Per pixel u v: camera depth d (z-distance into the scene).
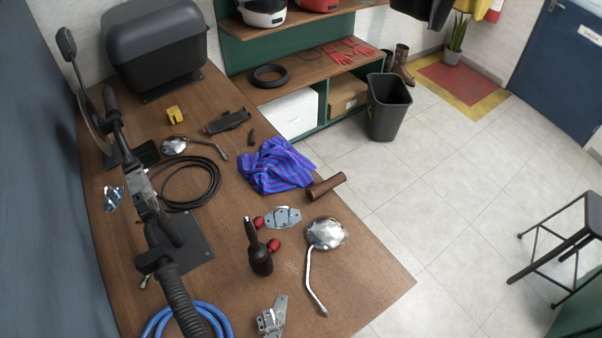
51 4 0.918
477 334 1.257
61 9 0.961
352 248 0.750
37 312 0.353
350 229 0.785
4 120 0.489
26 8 0.825
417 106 2.358
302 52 1.942
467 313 1.332
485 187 1.833
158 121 1.073
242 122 1.053
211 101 1.137
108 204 0.834
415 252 1.569
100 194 0.861
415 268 1.510
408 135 2.140
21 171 0.502
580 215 1.650
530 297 1.342
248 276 0.707
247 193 0.861
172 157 0.944
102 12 1.092
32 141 0.611
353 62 1.858
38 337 0.322
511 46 2.306
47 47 1.006
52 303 0.409
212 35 1.530
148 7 0.948
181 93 1.181
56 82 1.004
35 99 0.718
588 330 0.908
